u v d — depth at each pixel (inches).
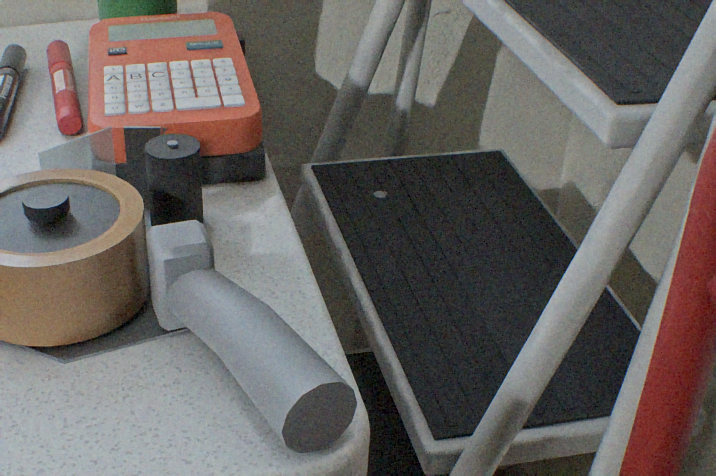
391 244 32.96
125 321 21.11
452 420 26.22
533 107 43.68
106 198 21.60
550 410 26.56
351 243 33.06
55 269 19.48
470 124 43.63
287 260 23.25
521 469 55.13
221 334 18.97
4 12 37.19
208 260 20.12
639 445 16.16
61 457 18.17
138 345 20.77
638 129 20.94
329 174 36.72
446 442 25.78
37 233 20.49
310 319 21.45
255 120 25.43
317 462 18.09
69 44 34.05
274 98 41.30
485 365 28.02
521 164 45.27
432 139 43.73
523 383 23.44
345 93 36.68
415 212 34.66
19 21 37.50
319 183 36.29
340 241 33.38
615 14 25.34
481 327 29.46
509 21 25.31
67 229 20.60
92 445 18.42
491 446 24.37
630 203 20.94
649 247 38.95
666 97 20.06
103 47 28.94
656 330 21.92
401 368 28.15
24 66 32.57
